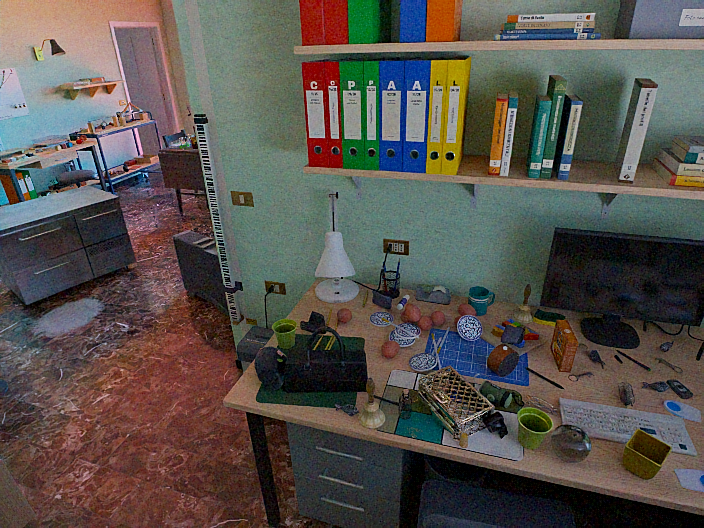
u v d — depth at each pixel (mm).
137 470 2022
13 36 4544
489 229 1789
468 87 1538
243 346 2195
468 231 1821
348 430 1286
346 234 2007
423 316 1695
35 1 4713
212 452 2105
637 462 1085
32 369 2684
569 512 1319
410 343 1614
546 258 1770
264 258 2216
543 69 1476
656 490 1075
